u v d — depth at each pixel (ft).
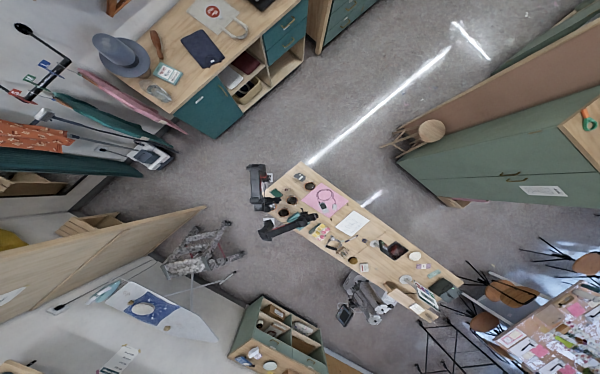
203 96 4.527
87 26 3.250
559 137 2.966
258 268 8.057
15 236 4.937
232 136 6.979
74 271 3.924
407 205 7.978
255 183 2.983
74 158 4.871
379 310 6.095
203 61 4.019
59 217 6.378
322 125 7.124
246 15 3.940
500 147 3.796
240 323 7.194
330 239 4.758
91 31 3.334
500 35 6.952
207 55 4.009
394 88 7.050
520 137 3.358
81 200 6.787
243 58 5.169
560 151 3.142
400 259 5.074
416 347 9.466
